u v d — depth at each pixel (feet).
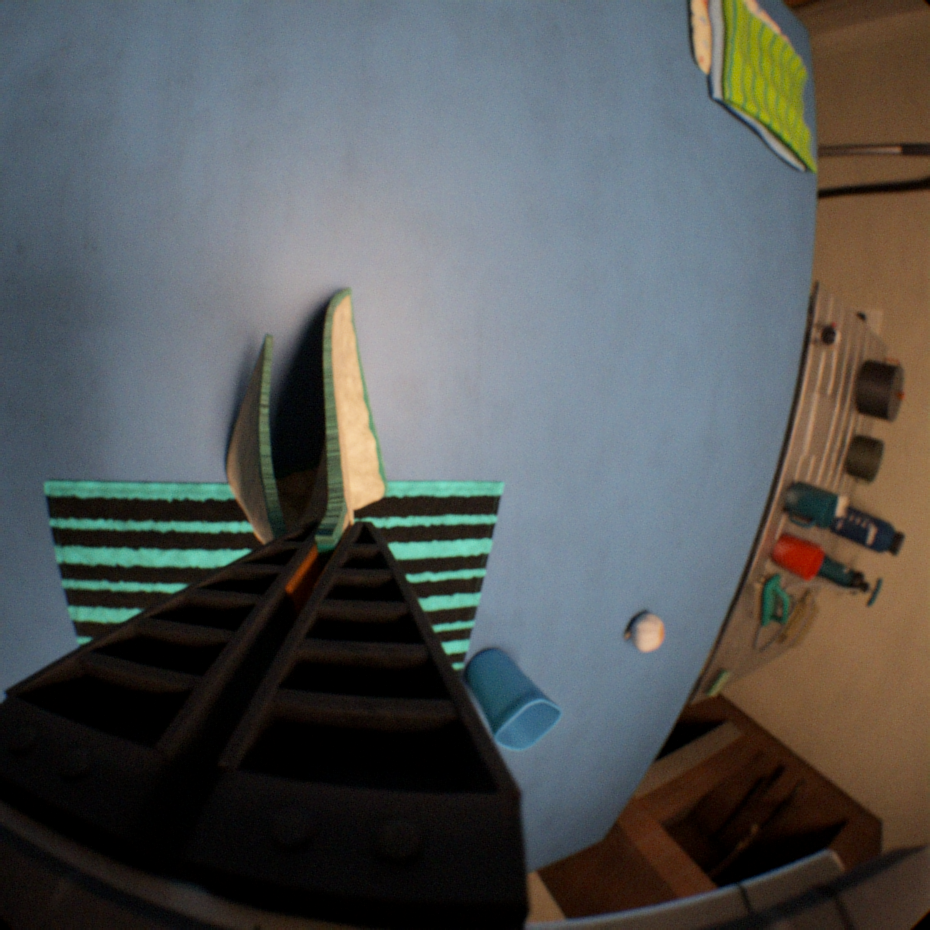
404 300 1.054
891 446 2.968
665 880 2.224
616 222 1.220
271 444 1.026
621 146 1.150
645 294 1.337
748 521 1.998
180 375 0.894
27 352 0.715
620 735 2.142
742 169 1.373
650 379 1.442
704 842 3.707
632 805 2.970
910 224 2.535
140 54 0.605
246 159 0.806
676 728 4.655
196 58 0.667
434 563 1.288
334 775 0.176
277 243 0.898
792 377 1.848
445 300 1.094
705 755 3.507
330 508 0.343
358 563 0.310
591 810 2.411
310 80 0.793
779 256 1.588
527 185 1.082
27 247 0.647
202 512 0.985
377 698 0.167
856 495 3.294
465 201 1.035
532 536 1.423
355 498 1.104
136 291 0.798
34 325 0.707
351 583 0.271
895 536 2.545
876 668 2.836
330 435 0.461
